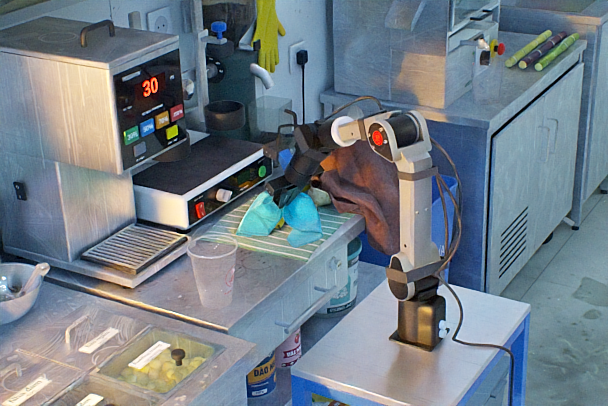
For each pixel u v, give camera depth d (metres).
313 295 2.253
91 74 1.886
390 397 1.849
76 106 1.935
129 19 2.192
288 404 2.240
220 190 2.324
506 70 3.480
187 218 2.252
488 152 3.121
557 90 3.550
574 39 3.714
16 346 1.890
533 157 3.460
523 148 3.350
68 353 1.854
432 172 1.887
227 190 2.326
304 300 2.221
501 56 3.625
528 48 3.621
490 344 1.985
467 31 3.205
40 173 2.053
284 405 2.226
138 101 1.944
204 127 2.796
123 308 2.000
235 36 2.577
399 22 3.003
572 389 3.196
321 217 2.341
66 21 2.131
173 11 2.619
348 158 2.410
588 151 4.060
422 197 1.903
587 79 3.919
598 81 3.958
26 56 1.952
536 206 3.595
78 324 1.942
